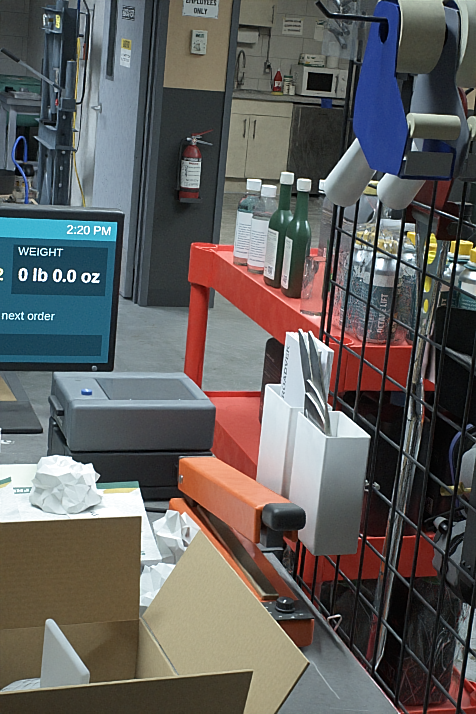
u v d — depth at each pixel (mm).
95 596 1445
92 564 1440
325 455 1751
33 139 11766
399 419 2425
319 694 1652
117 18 7897
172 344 6864
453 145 1411
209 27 7328
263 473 1978
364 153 1464
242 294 2859
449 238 1723
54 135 8761
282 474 1900
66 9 8564
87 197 9511
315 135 12459
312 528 1786
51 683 1312
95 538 1439
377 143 1430
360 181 1548
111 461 2184
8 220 2444
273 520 1717
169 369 6400
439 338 1657
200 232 7625
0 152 10331
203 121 7458
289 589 1830
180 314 7526
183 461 2094
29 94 10039
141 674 1462
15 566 1411
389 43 1401
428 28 1387
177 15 7260
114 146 7964
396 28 1385
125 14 7726
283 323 2613
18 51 12091
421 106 1484
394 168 1389
